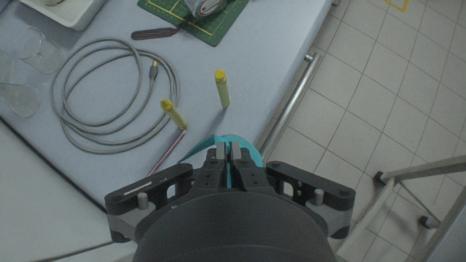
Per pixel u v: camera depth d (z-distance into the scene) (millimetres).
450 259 477
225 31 527
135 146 504
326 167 1261
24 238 267
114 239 154
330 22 1420
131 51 554
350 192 139
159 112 515
